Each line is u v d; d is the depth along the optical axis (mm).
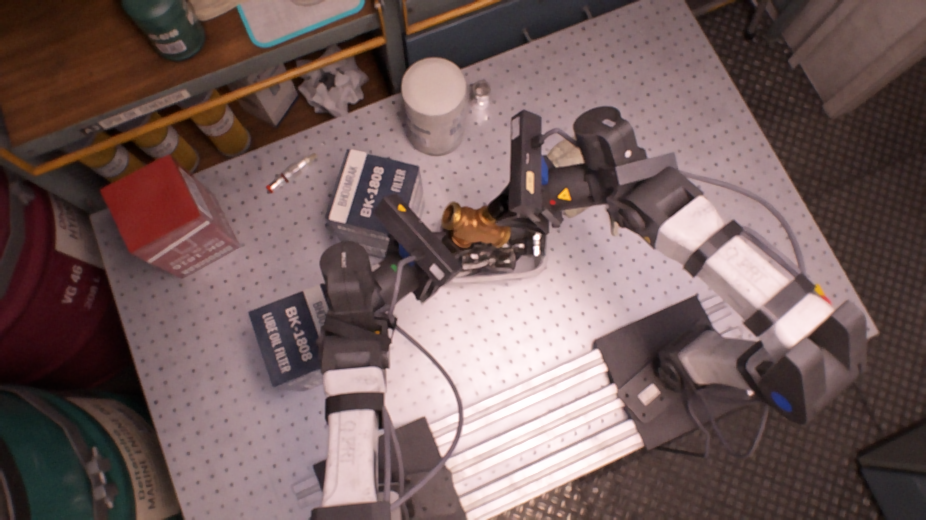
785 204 1163
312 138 1186
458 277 1064
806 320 617
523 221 862
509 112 1202
